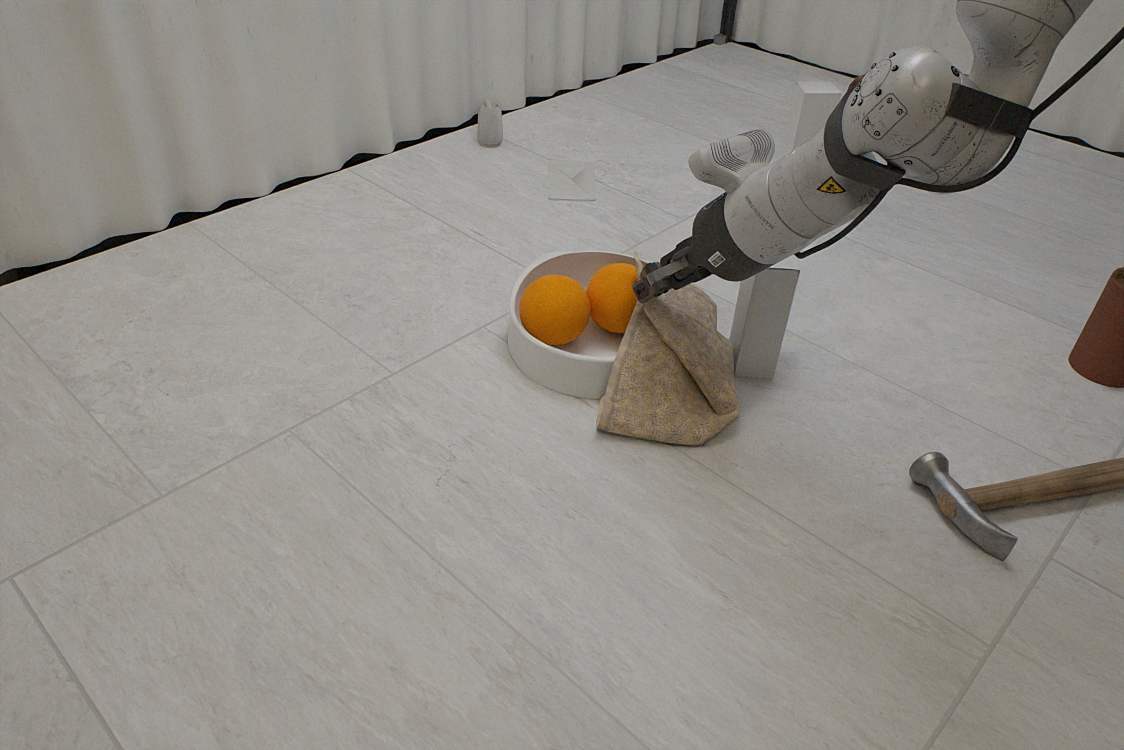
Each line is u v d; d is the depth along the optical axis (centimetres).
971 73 58.3
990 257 111.9
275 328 93.6
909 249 112.8
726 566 69.8
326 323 94.7
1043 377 91.7
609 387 82.0
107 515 71.7
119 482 74.7
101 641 62.2
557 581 68.0
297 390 85.4
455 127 152.3
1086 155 139.9
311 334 93.0
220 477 75.6
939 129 53.6
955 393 89.0
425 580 67.6
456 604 65.9
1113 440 84.0
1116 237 117.6
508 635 63.9
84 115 98.6
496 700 59.7
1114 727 59.8
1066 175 133.3
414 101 131.3
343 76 121.7
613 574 68.8
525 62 143.3
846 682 61.8
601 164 130.3
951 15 150.3
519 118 143.5
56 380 85.3
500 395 86.0
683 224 116.0
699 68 166.9
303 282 101.1
